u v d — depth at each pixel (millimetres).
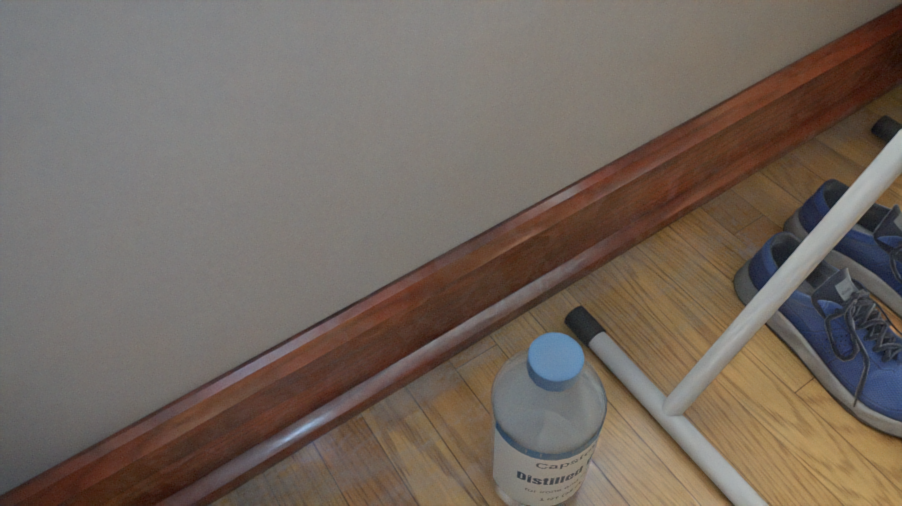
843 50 889
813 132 968
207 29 389
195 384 599
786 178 931
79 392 524
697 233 876
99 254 449
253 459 690
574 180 741
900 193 909
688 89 751
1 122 358
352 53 459
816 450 699
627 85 676
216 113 429
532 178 690
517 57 556
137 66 380
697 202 894
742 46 756
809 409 726
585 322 768
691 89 755
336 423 723
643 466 694
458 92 543
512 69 562
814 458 694
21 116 362
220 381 608
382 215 592
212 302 542
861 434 708
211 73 409
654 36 647
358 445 715
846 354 708
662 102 738
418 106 528
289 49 429
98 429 565
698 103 786
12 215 396
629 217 846
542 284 810
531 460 553
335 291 626
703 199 898
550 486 594
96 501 602
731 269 840
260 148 467
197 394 601
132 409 573
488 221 696
